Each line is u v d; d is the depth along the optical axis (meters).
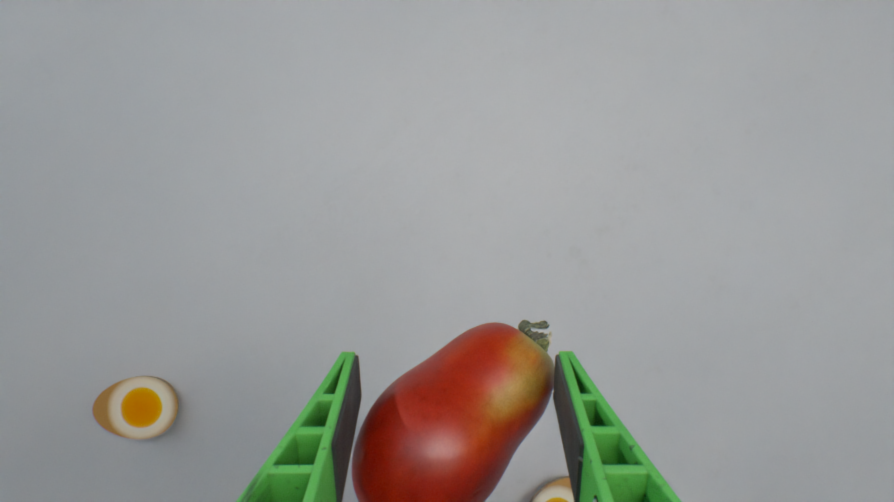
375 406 0.187
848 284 0.516
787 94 0.517
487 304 0.491
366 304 0.483
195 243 0.473
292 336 0.477
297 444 0.158
